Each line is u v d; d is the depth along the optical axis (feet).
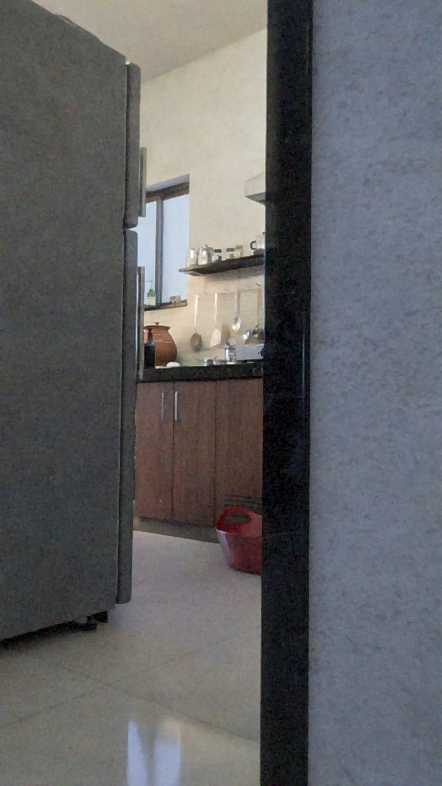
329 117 2.050
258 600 7.010
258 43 12.441
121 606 6.719
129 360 6.236
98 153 5.994
